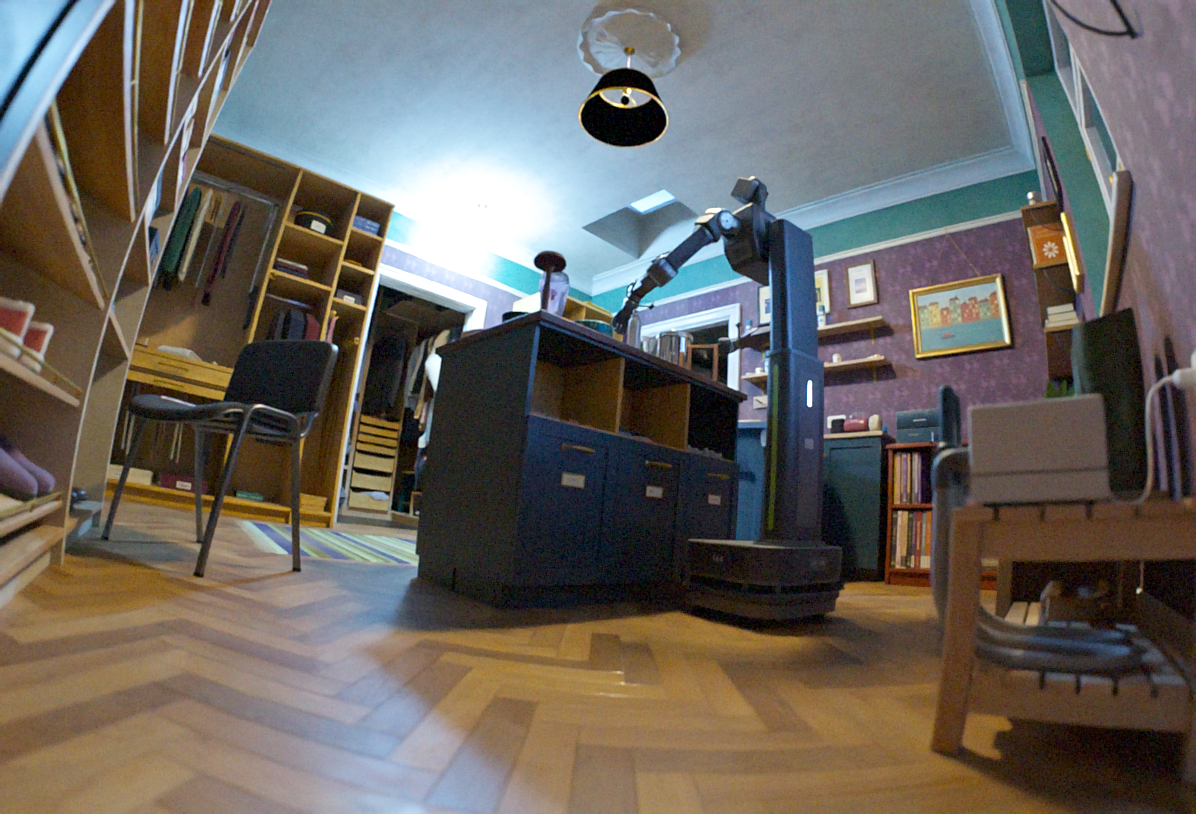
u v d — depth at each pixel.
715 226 1.873
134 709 0.424
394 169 4.008
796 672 0.981
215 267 2.925
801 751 0.591
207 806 0.314
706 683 0.907
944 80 2.437
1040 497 0.544
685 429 2.089
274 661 0.714
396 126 3.470
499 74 2.955
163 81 0.843
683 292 4.971
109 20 0.454
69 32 0.310
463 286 4.830
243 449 3.383
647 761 0.568
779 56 2.576
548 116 3.329
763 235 1.885
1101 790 0.349
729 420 2.387
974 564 0.582
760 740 0.635
